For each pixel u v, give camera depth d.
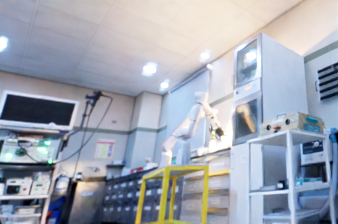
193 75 4.560
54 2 2.806
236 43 3.947
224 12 3.227
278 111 2.165
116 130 5.125
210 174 2.261
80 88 4.838
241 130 2.246
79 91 4.813
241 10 3.224
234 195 1.965
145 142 5.083
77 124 4.654
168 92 5.482
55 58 3.866
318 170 2.221
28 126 2.705
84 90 4.880
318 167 2.227
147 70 4.478
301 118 1.565
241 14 3.294
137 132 5.012
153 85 5.127
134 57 4.042
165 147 2.342
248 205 1.480
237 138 2.114
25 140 2.488
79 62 4.031
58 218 3.895
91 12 3.005
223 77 4.031
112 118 5.130
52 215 3.817
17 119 2.636
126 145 5.197
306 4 3.104
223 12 3.225
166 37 3.613
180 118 4.599
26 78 4.264
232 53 4.022
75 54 3.812
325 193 2.051
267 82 2.148
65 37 3.406
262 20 3.464
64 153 4.398
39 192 2.481
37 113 2.766
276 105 2.165
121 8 2.986
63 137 2.787
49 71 4.219
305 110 2.530
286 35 3.218
